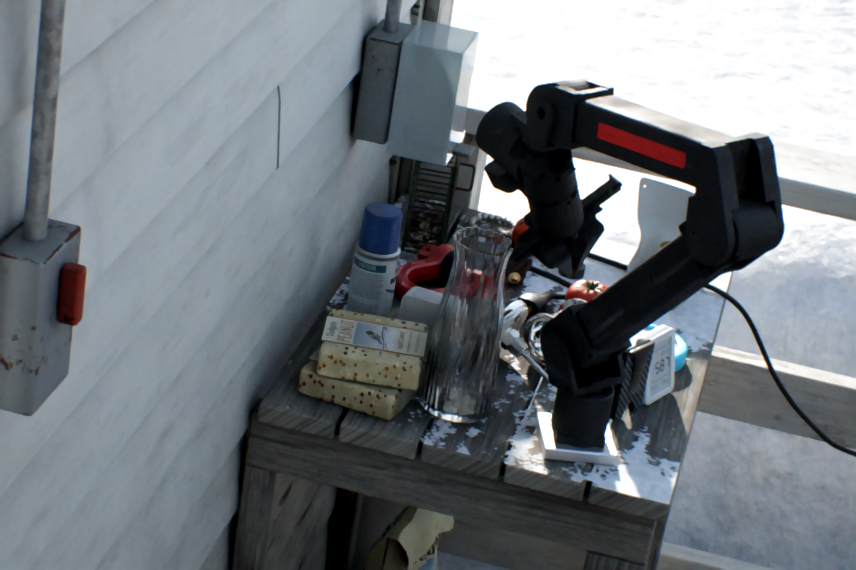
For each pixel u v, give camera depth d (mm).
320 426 2390
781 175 2854
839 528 3273
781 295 3402
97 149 1684
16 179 1531
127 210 1806
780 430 3039
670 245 2220
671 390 2562
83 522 1905
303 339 2552
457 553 3233
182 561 2292
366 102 2604
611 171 4409
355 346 2412
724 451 3324
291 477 2753
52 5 1447
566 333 2349
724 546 3299
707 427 3336
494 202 3650
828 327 3358
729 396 3037
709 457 3324
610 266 2862
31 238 1517
